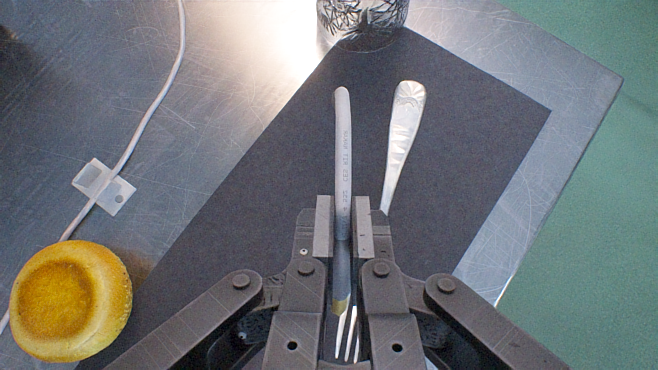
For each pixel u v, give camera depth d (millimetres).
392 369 96
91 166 292
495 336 110
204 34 337
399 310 116
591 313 1158
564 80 332
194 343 106
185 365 105
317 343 101
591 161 1267
